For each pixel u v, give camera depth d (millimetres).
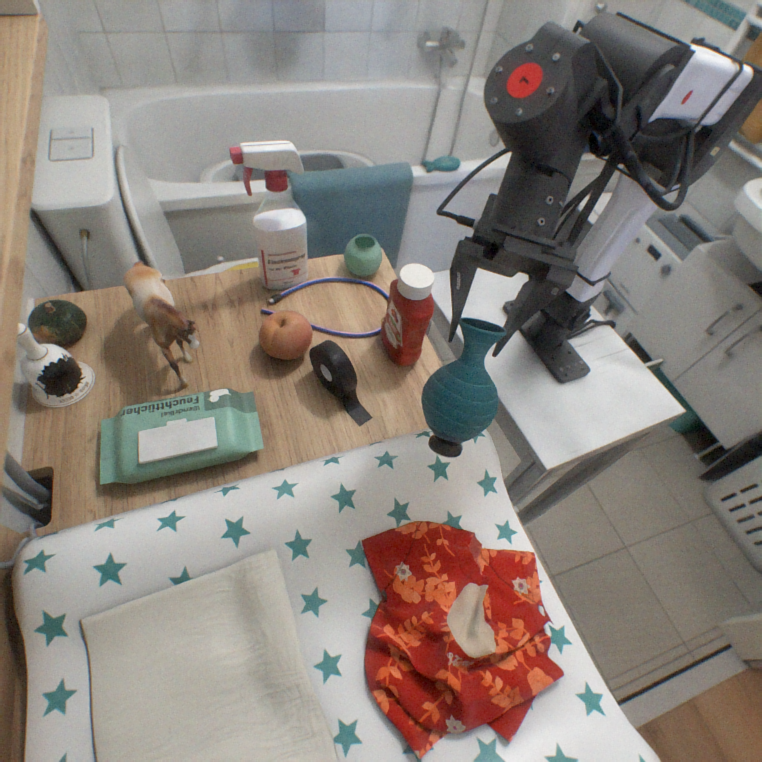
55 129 907
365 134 2126
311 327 687
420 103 2087
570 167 361
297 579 503
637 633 1375
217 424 582
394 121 2121
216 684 438
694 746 1230
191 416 585
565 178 362
